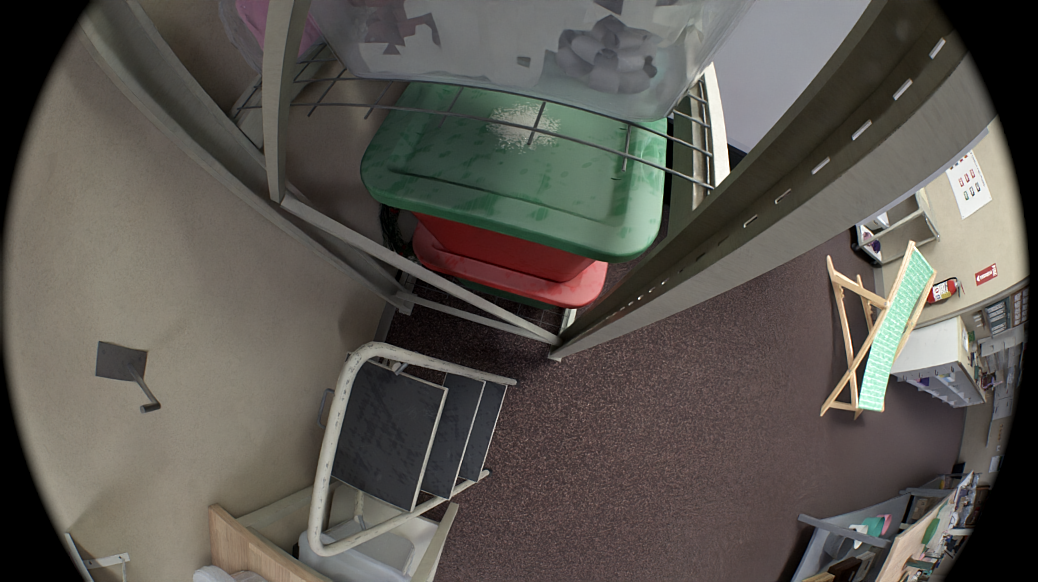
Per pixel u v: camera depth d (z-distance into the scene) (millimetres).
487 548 1186
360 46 280
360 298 1126
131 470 210
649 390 1374
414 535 1027
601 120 606
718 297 1484
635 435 1324
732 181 223
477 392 923
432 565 712
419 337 1428
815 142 149
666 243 363
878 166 75
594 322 884
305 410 885
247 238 529
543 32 231
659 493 1248
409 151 584
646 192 551
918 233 998
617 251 521
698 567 1118
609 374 1393
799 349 1410
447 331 1436
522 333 1223
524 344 1425
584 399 1367
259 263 586
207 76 276
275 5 107
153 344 313
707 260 249
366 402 692
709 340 1430
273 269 640
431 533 1033
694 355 1412
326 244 778
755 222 182
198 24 192
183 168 313
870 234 1406
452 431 893
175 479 331
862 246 1434
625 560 1159
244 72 352
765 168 201
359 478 644
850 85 90
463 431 894
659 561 1147
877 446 1189
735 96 682
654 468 1281
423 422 684
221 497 475
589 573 1145
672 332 1440
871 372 1048
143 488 228
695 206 311
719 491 1234
